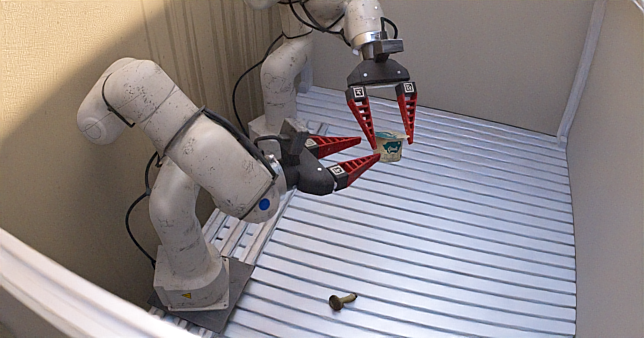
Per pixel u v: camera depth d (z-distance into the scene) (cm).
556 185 115.3
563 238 100.7
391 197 113.3
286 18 107.2
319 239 103.8
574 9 105.3
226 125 62.9
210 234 100.2
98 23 67.9
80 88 67.8
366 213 110.3
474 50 125.6
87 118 56.9
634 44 76.8
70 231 71.3
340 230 105.4
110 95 54.8
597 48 105.0
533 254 97.6
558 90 122.7
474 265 96.4
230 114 125.9
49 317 19.9
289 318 87.3
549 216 106.6
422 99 142.5
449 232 105.1
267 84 104.7
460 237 102.8
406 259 98.5
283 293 92.0
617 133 83.6
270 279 94.7
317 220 107.7
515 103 131.2
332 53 142.9
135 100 54.8
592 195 94.0
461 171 120.3
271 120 111.6
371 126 83.1
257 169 61.9
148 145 91.5
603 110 95.5
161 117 57.0
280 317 87.5
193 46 99.7
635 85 75.3
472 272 94.9
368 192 114.7
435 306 88.8
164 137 58.5
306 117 139.2
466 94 135.7
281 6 105.9
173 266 79.6
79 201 72.8
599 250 80.9
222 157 58.1
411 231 104.7
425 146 128.5
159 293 81.2
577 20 106.9
